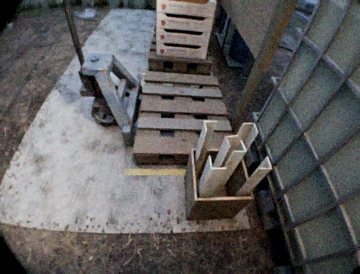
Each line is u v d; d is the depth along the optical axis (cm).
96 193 97.8
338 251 47.4
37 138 114.0
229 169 72.8
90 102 140.8
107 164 109.7
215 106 133.7
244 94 115.2
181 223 94.0
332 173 55.9
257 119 103.1
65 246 79.4
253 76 103.6
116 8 284.5
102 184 101.5
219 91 145.9
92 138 120.0
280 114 86.1
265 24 96.5
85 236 84.0
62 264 74.3
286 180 79.7
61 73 160.8
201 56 173.1
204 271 81.6
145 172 109.6
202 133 73.1
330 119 57.6
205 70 179.5
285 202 76.4
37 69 161.2
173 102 130.8
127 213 93.6
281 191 79.0
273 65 219.5
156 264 81.0
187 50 167.7
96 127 126.2
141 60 187.6
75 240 82.0
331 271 50.3
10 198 87.3
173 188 105.5
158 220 93.5
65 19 242.0
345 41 50.5
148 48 205.6
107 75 96.1
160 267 80.5
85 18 249.3
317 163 59.7
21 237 77.1
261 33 101.2
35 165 102.1
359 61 44.4
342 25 50.8
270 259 87.5
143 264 80.2
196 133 122.9
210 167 58.8
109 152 115.1
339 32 52.4
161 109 124.8
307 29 64.5
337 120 54.8
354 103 48.7
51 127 121.1
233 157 65.7
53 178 99.1
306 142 66.1
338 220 51.7
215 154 91.6
